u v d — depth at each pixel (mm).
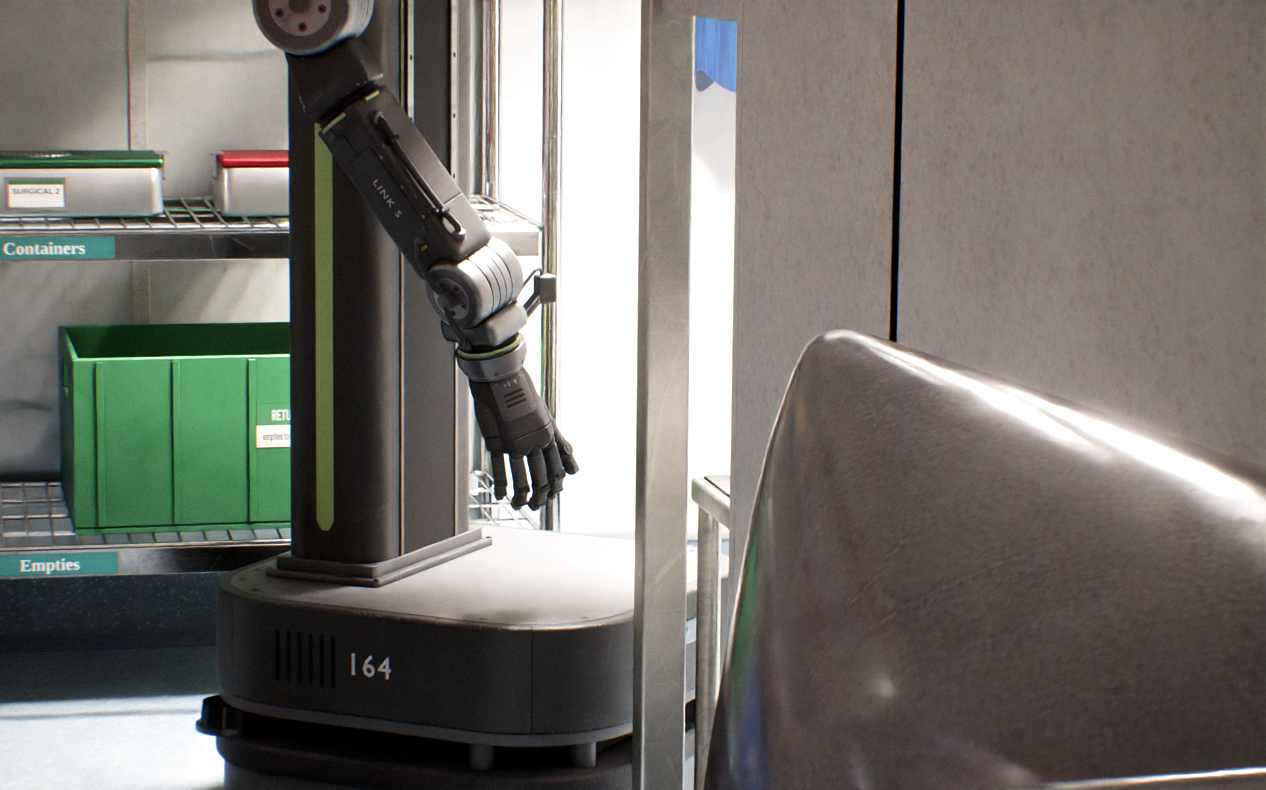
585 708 2865
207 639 3873
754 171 2263
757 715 1024
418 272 2837
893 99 1915
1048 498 948
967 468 1006
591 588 3009
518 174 3923
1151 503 908
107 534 3887
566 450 2905
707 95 3957
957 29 1787
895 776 879
